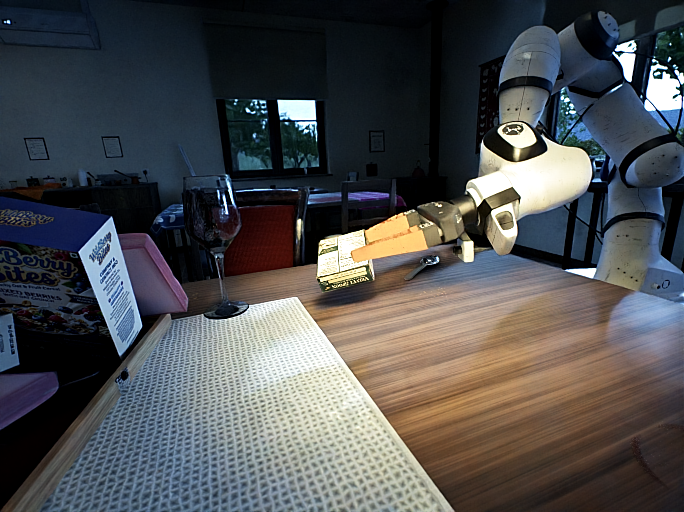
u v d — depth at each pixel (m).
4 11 3.125
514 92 0.676
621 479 0.266
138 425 0.343
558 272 0.733
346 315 0.575
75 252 0.314
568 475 0.271
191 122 4.027
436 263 0.803
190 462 0.297
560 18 2.858
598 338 0.467
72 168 3.733
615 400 0.350
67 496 0.271
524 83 0.652
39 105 3.516
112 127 3.773
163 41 3.754
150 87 3.809
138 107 3.813
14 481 0.274
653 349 0.436
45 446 0.309
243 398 0.375
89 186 3.456
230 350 0.477
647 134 0.747
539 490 0.260
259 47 4.080
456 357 0.439
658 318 0.514
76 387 0.385
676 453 0.286
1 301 0.362
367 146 4.857
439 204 0.574
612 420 0.324
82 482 0.282
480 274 0.744
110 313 0.391
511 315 0.547
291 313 0.587
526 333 0.489
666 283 0.843
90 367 0.422
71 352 0.426
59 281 0.340
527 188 0.510
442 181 4.415
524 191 0.510
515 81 0.662
